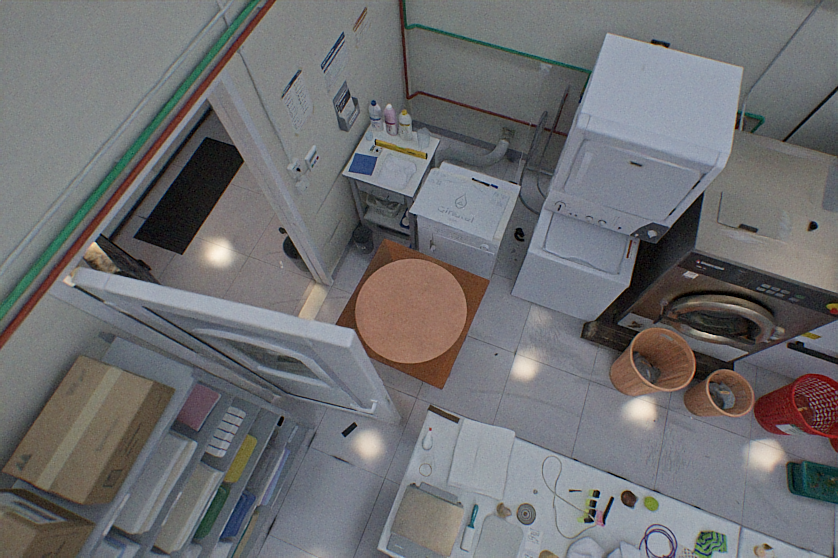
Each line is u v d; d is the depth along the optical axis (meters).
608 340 3.606
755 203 2.555
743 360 3.611
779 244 2.459
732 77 2.302
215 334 1.838
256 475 2.743
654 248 3.192
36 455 1.500
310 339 1.477
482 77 3.769
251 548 3.008
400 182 3.197
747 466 3.340
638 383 3.150
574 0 2.963
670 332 3.155
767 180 2.628
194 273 3.958
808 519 3.201
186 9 1.643
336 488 3.276
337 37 2.679
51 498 1.575
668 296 2.975
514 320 3.792
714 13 2.732
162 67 1.628
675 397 3.540
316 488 3.276
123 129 1.540
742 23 2.723
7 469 1.483
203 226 4.147
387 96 3.708
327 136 2.966
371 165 3.314
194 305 1.506
